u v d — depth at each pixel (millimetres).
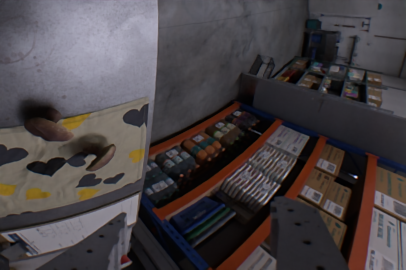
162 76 1456
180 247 458
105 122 233
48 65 200
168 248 617
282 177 742
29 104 193
